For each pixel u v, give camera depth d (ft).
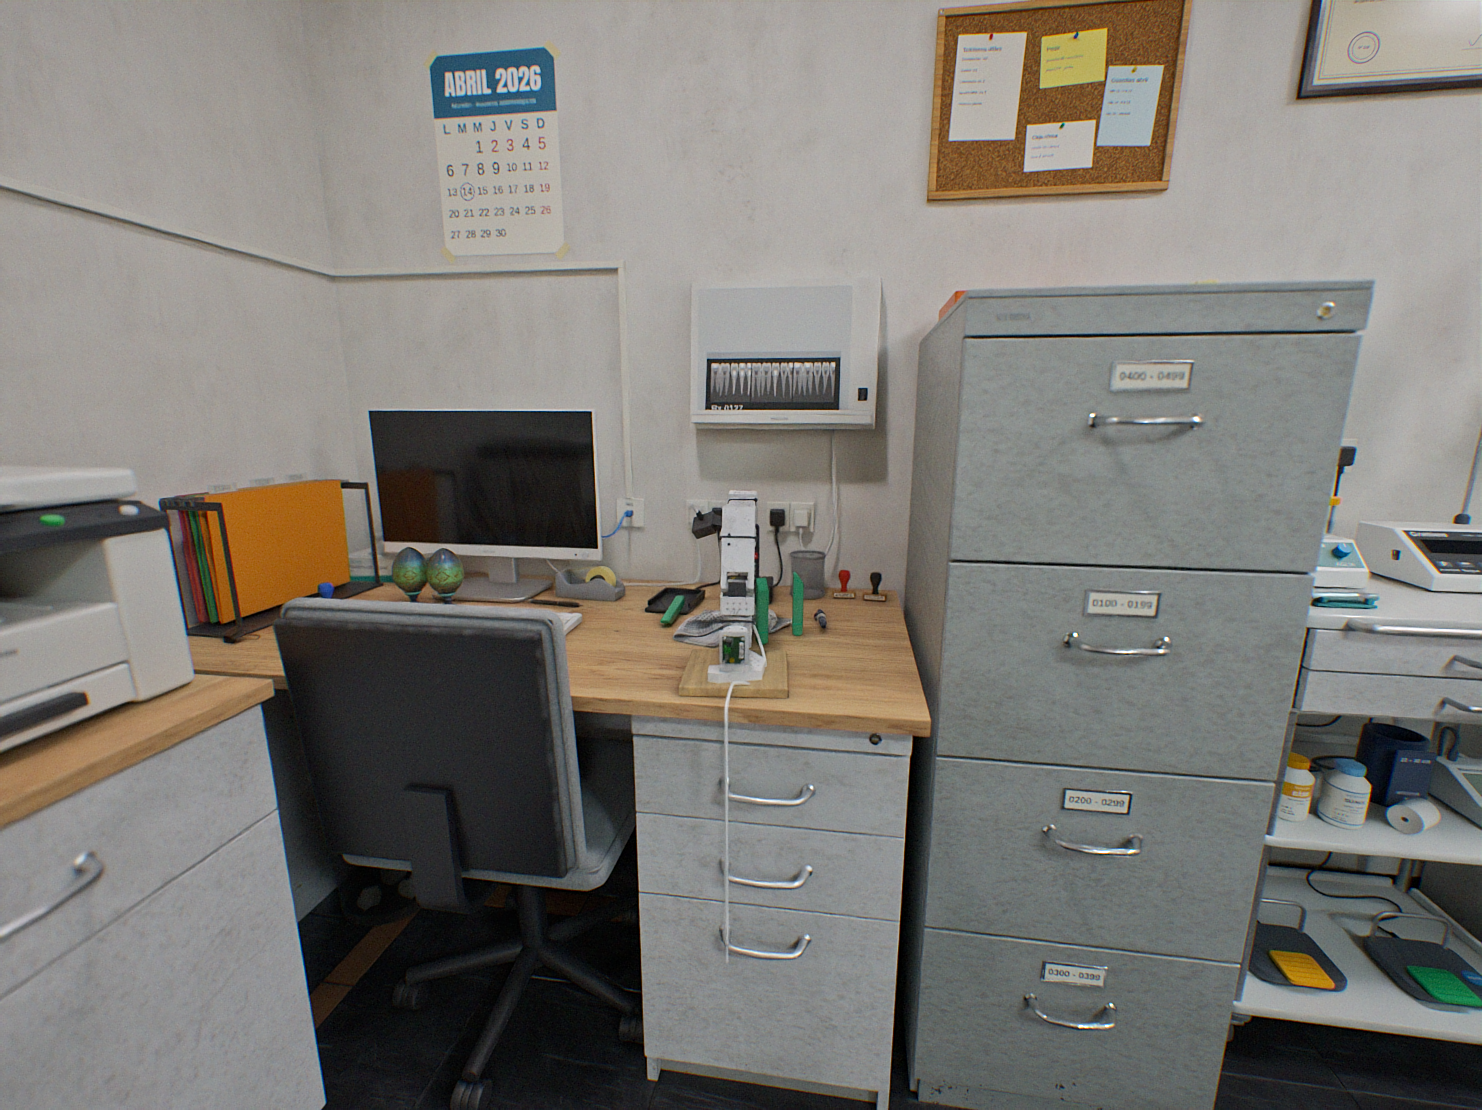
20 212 3.357
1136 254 4.476
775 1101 3.731
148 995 2.554
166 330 4.087
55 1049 2.254
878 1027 3.463
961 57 4.365
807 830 3.283
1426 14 3.963
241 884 2.935
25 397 3.403
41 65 3.422
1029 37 4.286
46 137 3.453
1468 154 4.092
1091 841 3.240
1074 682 3.088
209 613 4.133
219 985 2.848
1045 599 3.028
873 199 4.650
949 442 3.152
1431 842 3.585
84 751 2.337
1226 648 2.953
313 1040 3.379
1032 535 2.978
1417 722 4.831
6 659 2.258
